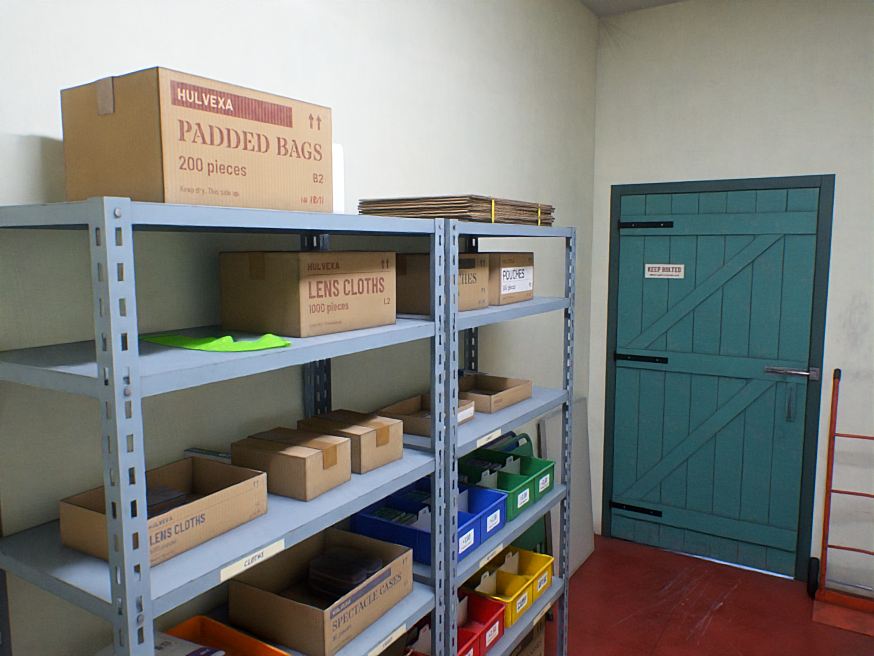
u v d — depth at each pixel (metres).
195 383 1.087
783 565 3.606
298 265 1.393
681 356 3.765
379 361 2.270
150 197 1.109
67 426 1.378
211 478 1.453
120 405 0.974
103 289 0.955
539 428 3.450
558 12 3.362
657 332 3.824
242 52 1.701
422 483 2.381
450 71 2.540
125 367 1.076
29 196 1.288
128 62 1.443
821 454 3.462
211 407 1.685
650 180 3.777
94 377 0.996
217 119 1.166
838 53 3.254
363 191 2.143
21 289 1.286
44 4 1.290
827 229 3.346
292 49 1.846
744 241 3.550
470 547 2.008
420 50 2.364
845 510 3.429
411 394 2.447
